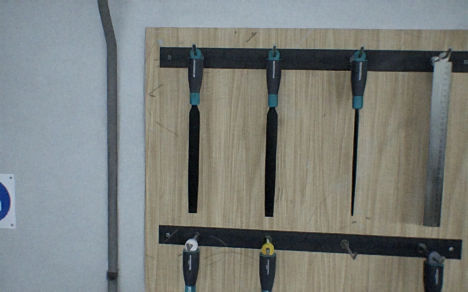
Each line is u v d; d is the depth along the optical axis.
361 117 0.851
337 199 0.872
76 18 0.900
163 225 0.906
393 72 0.838
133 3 0.887
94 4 0.894
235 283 0.908
